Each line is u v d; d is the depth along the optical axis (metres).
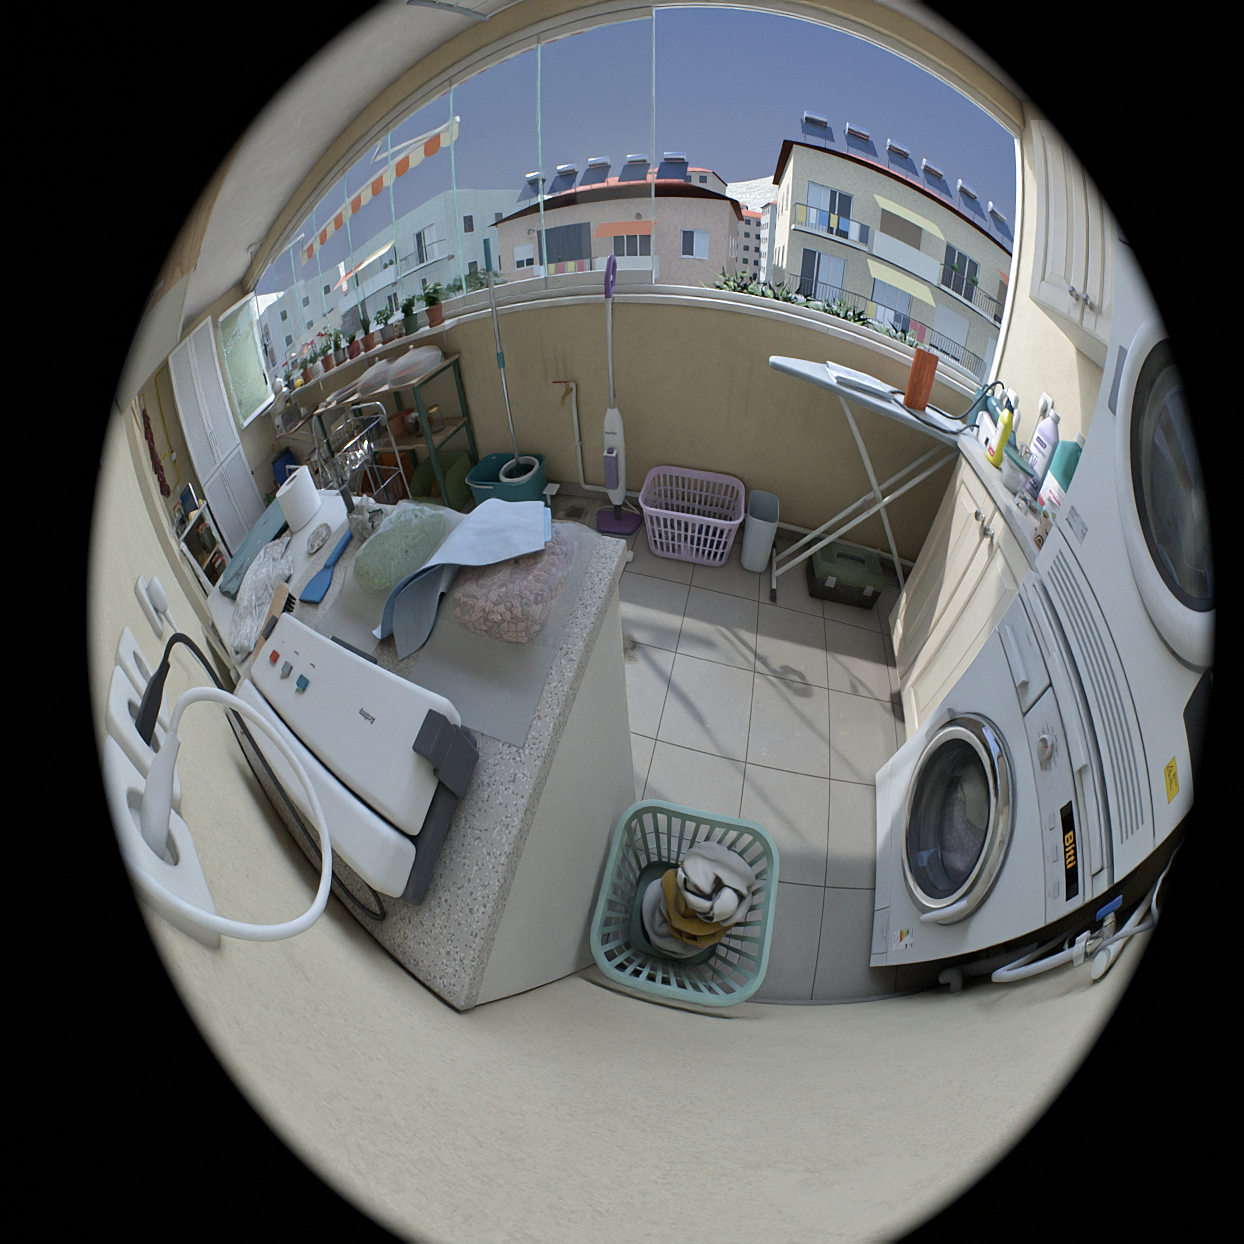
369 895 0.207
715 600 1.627
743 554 1.710
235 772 0.180
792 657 1.445
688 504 1.885
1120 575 0.183
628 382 1.602
